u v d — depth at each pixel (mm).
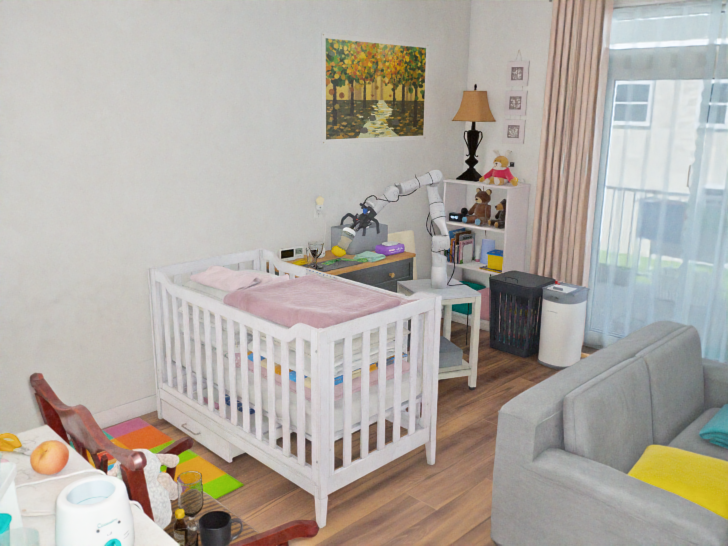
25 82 3081
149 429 3644
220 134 3856
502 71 5119
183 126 3682
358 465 2938
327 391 2712
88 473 1537
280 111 4124
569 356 4522
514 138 5130
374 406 3007
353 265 4182
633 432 2538
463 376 4411
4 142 3066
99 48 3287
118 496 1233
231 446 3289
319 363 2642
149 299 3732
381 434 3019
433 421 3269
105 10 3273
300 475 2871
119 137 3440
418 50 4887
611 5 4363
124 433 3597
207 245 3933
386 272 4382
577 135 4575
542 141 4766
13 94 3055
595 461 2267
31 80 3097
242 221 4076
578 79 4500
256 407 3052
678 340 2899
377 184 4851
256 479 3187
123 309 3633
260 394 3016
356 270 4168
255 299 2976
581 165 4599
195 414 3466
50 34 3118
